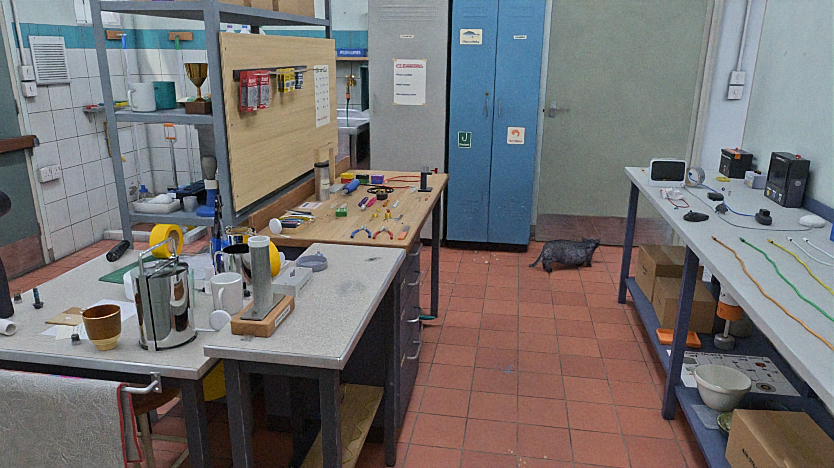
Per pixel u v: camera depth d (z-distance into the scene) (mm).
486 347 2917
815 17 2468
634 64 4071
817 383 1152
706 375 2237
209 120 1905
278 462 2088
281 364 1276
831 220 2221
